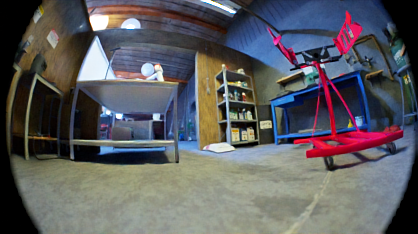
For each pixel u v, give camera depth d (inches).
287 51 42.04
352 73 28.43
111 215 8.03
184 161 48.31
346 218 3.25
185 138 379.05
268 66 110.20
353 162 12.86
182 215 11.76
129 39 70.54
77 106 47.02
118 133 46.16
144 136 106.62
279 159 36.67
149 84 44.22
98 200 9.87
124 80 38.61
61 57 25.11
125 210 10.24
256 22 116.20
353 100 39.34
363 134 16.89
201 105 93.25
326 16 39.51
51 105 23.95
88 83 30.38
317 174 16.54
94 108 54.72
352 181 7.85
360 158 12.21
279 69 98.26
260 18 75.38
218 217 11.38
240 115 93.47
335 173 13.37
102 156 44.27
